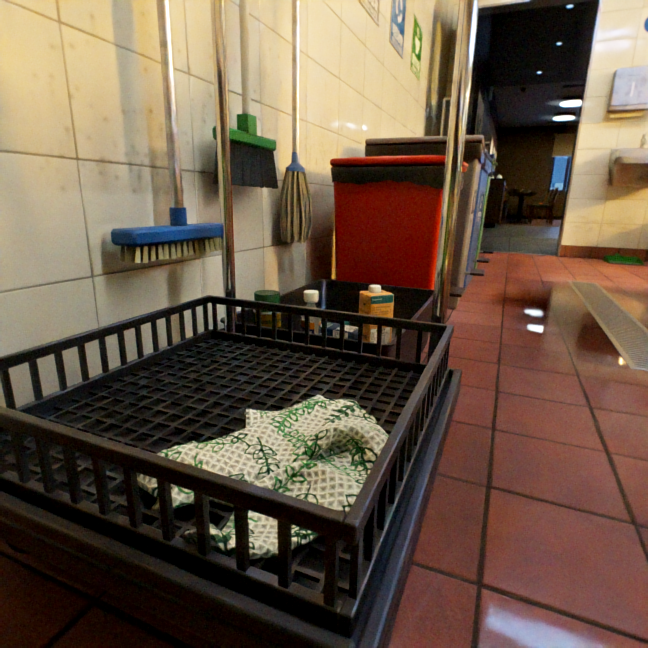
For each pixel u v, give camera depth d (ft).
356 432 1.477
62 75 2.255
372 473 1.042
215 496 1.012
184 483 1.043
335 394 2.212
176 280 3.237
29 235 2.202
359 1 5.806
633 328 5.381
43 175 2.230
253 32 3.737
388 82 7.505
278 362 2.630
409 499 1.358
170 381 2.242
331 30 5.157
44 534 1.237
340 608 0.964
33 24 2.094
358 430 1.476
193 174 3.267
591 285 8.234
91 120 2.438
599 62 11.374
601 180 11.987
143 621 1.558
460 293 4.882
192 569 1.114
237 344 2.829
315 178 5.258
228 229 2.839
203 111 3.279
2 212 2.072
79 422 1.887
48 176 2.254
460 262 5.967
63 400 1.992
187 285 3.357
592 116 11.714
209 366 2.461
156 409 1.941
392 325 2.432
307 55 4.693
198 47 3.145
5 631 1.505
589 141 11.876
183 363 2.486
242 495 0.976
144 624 1.547
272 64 4.072
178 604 1.068
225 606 0.996
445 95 12.904
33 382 1.863
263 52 3.911
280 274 4.738
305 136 4.880
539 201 46.149
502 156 46.472
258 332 2.814
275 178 3.962
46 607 1.596
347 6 5.497
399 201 4.528
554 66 25.219
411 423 1.366
